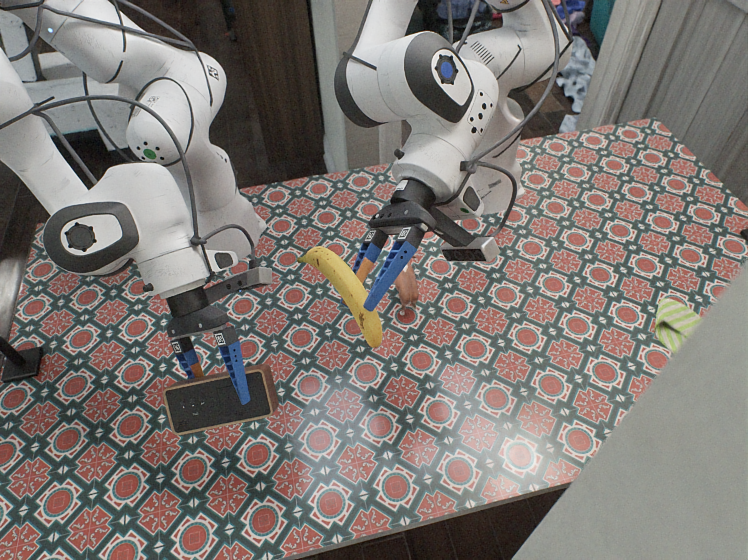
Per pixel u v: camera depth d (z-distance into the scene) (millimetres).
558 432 869
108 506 813
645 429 196
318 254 661
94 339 1010
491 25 3469
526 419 885
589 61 3070
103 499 820
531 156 1328
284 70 2271
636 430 202
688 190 1233
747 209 1188
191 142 857
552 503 1558
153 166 699
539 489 812
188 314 723
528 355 963
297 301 1055
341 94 693
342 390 928
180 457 859
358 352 976
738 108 1466
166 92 844
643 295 1042
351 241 1157
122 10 3759
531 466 835
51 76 2521
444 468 836
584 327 998
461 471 832
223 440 875
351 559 1478
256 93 2321
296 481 829
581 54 3003
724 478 160
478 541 1498
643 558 215
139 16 3691
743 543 157
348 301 630
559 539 300
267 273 807
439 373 944
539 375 936
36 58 2395
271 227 1191
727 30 1452
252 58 2200
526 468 833
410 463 843
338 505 805
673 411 178
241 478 835
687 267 1085
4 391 944
